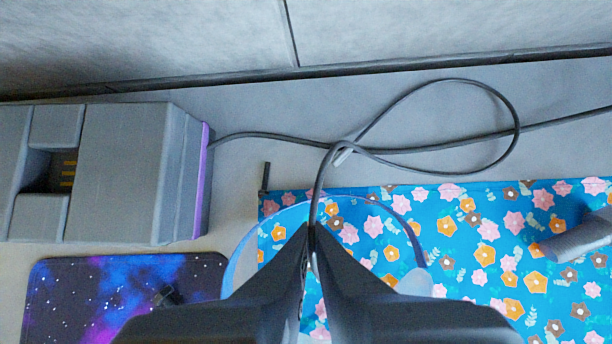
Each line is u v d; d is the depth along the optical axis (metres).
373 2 0.176
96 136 0.179
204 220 0.227
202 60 0.236
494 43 0.227
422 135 0.235
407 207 0.224
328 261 0.084
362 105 0.244
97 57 0.226
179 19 0.185
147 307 0.227
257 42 0.214
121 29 0.193
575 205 0.213
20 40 0.201
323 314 0.215
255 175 0.242
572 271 0.205
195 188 0.211
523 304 0.204
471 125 0.232
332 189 0.232
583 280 0.203
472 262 0.212
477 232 0.216
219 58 0.234
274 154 0.244
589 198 0.213
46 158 0.197
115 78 0.262
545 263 0.208
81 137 0.180
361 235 0.223
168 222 0.176
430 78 0.243
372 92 0.246
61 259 0.241
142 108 0.180
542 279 0.206
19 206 0.175
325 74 0.269
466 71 0.241
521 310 0.204
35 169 0.190
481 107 0.234
